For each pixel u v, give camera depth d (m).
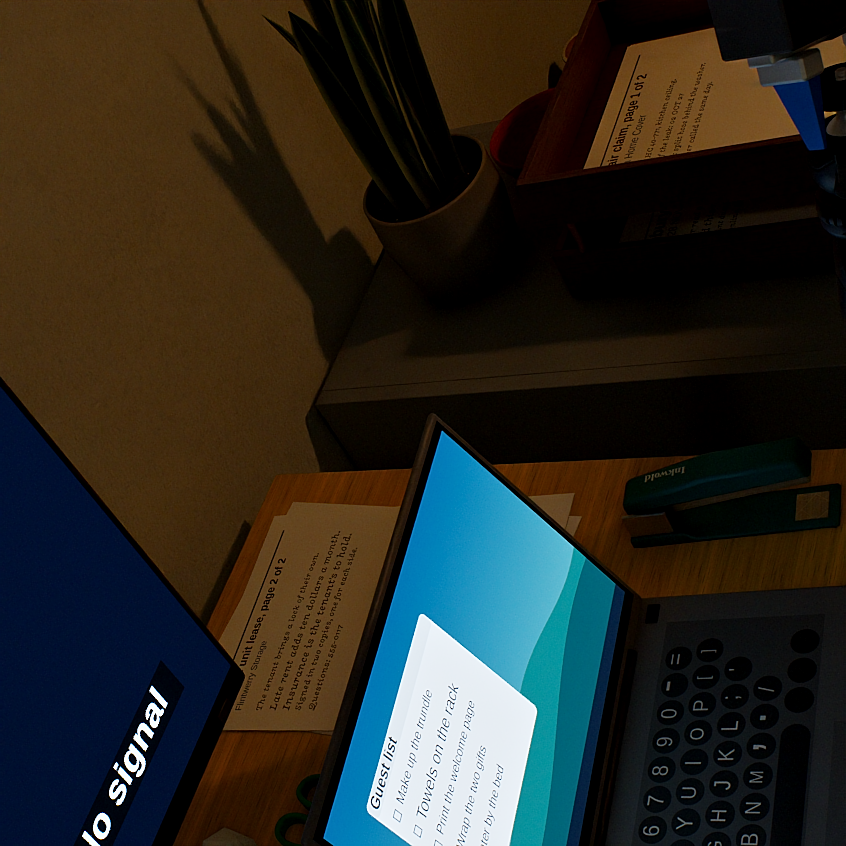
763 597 1.148
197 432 1.495
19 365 1.318
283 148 1.629
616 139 1.505
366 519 1.405
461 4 1.935
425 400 1.550
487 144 1.780
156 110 1.475
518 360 1.518
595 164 1.495
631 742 1.118
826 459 1.219
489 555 1.101
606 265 1.489
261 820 1.240
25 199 1.335
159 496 1.447
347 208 1.716
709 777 1.073
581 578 1.157
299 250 1.642
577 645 1.130
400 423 1.590
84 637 1.005
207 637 1.101
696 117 1.471
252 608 1.397
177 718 1.071
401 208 1.573
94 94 1.410
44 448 0.987
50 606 0.983
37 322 1.337
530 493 1.337
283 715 1.298
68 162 1.378
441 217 1.534
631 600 1.187
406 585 1.039
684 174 1.381
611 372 1.449
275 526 1.454
